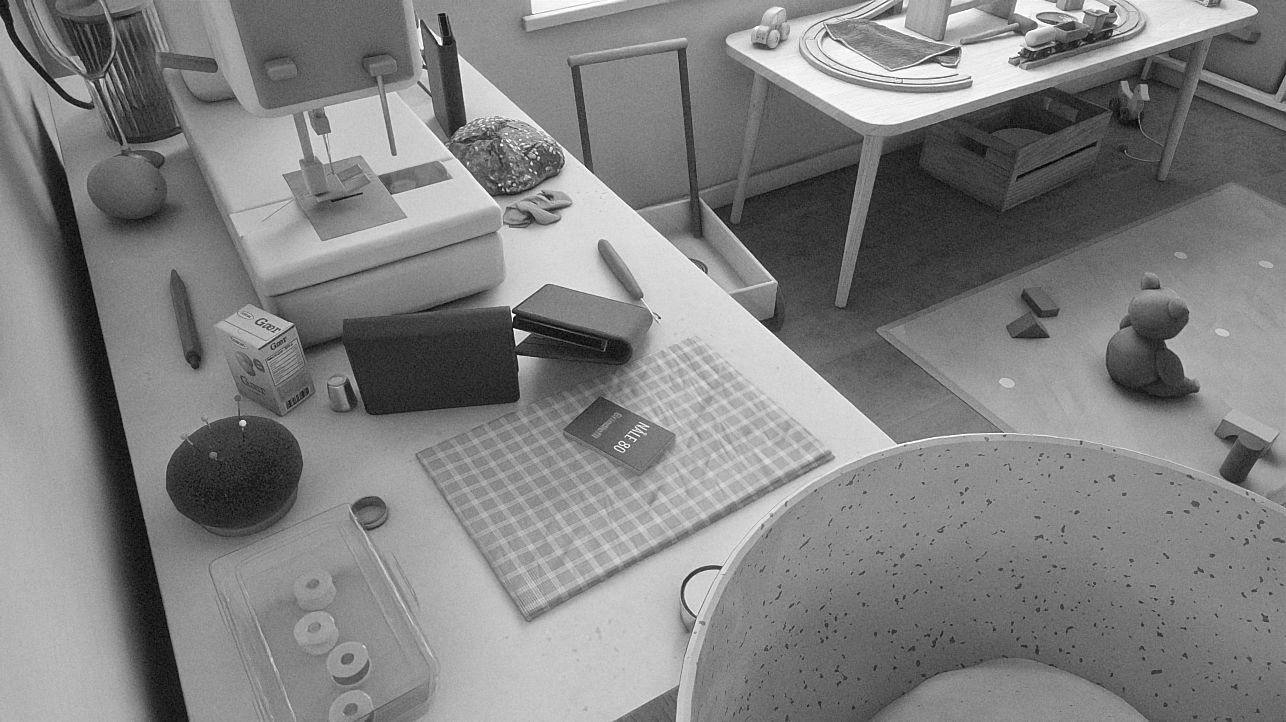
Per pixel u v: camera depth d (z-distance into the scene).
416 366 0.581
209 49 0.772
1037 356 1.801
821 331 1.872
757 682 0.341
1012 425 1.653
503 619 0.490
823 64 1.788
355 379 0.584
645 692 0.458
